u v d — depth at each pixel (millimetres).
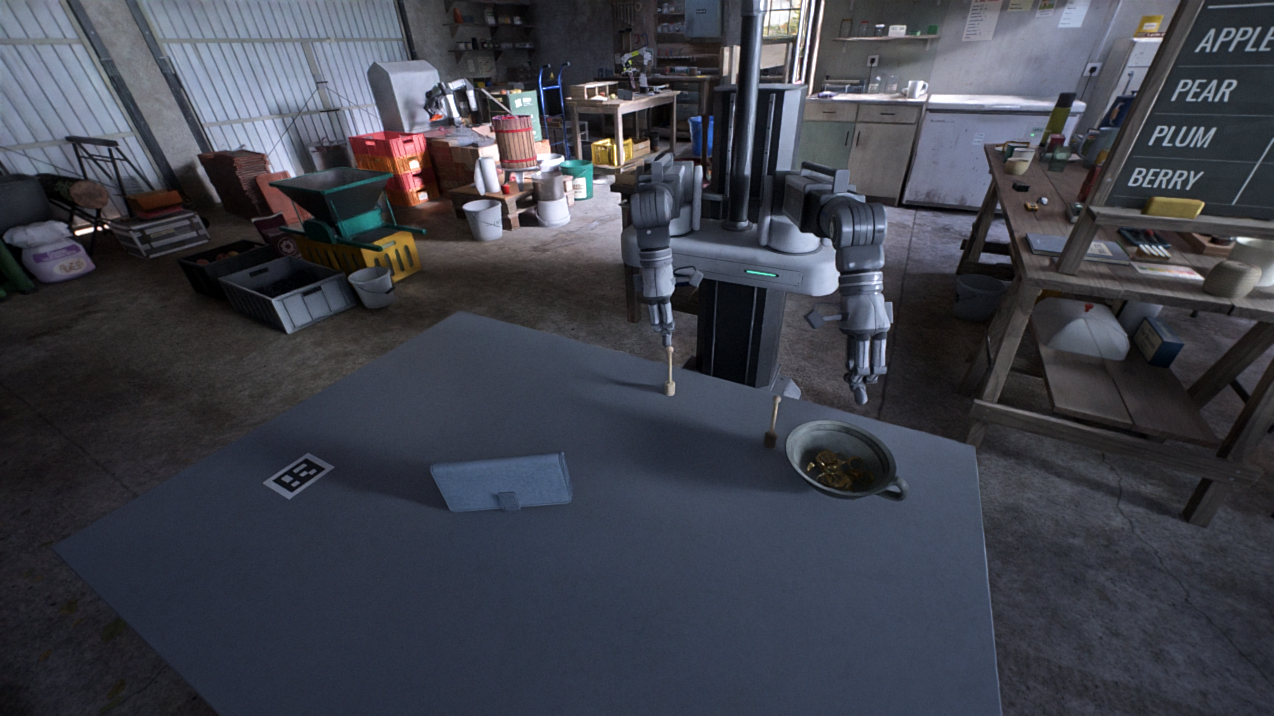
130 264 3584
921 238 3606
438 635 576
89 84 4146
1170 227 1043
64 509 1641
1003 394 2025
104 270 3495
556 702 514
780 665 539
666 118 7843
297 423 915
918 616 580
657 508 725
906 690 515
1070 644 1195
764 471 781
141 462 1821
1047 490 1596
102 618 1317
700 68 7268
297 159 5659
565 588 622
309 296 2661
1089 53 3664
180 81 4535
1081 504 1546
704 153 2013
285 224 3297
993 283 2555
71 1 3917
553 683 529
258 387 2212
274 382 2242
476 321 1238
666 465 798
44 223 3268
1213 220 1048
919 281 2977
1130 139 1064
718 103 1268
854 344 725
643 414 909
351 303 2870
